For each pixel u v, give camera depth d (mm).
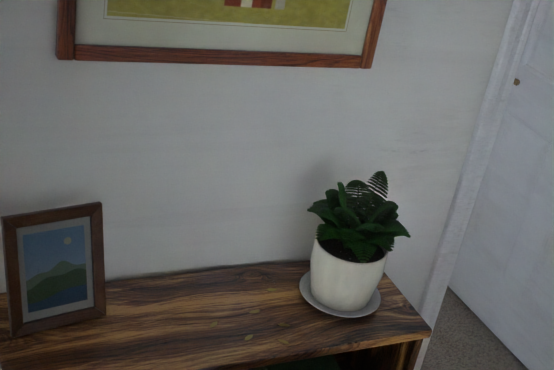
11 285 1353
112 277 1594
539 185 2967
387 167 1769
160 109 1450
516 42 1730
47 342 1396
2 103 1317
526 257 3059
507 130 3091
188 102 1468
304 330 1572
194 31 1385
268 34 1452
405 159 1780
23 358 1352
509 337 3181
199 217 1613
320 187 1713
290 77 1537
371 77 1622
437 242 1971
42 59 1309
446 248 1973
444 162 1839
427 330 1658
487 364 3101
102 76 1369
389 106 1682
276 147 1608
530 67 2957
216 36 1409
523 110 3002
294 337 1548
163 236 1598
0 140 1348
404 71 1652
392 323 1651
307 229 1759
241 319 1560
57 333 1420
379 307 1689
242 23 1418
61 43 1287
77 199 1470
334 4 1480
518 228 3091
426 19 1608
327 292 1607
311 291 1655
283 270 1729
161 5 1335
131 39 1343
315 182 1700
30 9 1260
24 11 1257
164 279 1615
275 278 1698
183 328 1502
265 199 1664
